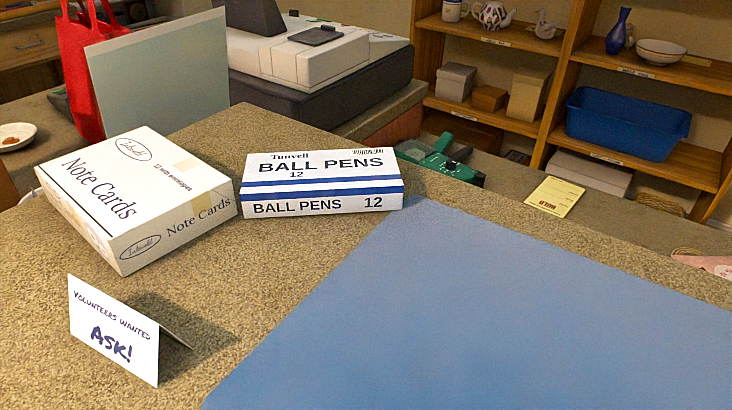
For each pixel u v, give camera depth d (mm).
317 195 438
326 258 406
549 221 453
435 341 334
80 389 301
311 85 836
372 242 419
